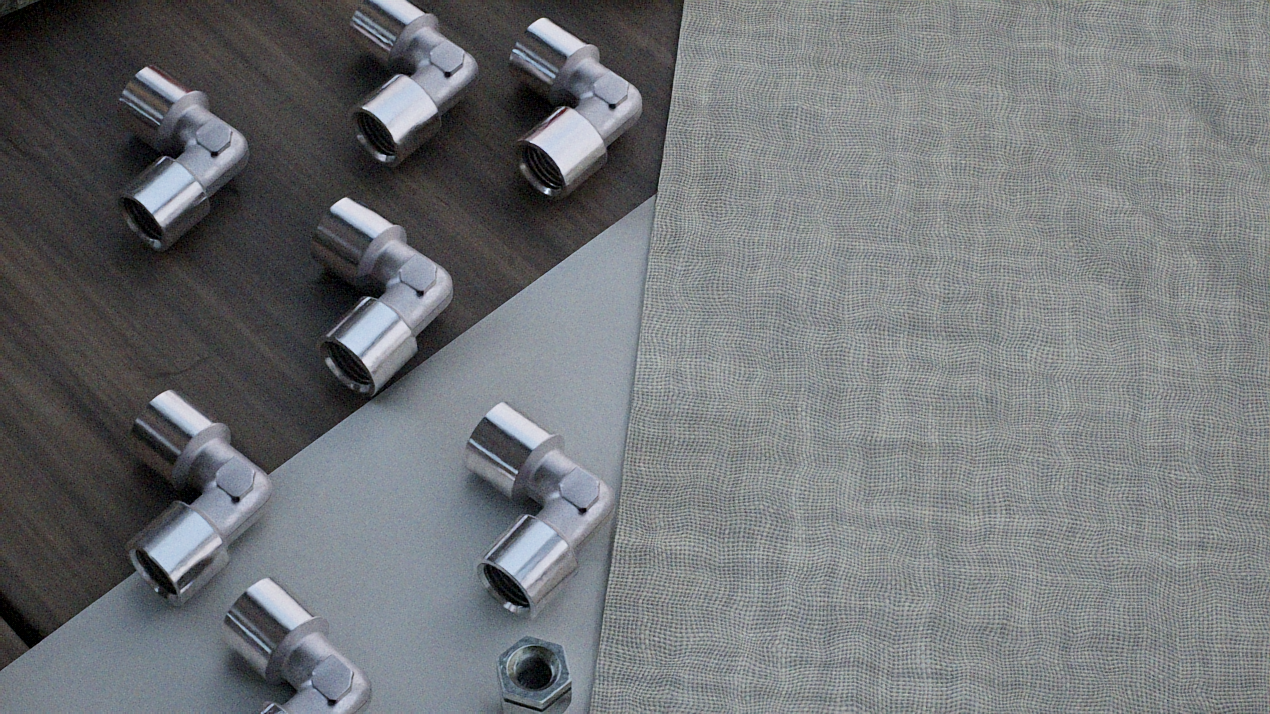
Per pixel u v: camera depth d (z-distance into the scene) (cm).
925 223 53.5
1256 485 49.8
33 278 52.3
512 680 45.5
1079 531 49.1
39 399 50.5
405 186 54.0
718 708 46.6
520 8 57.1
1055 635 47.7
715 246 53.0
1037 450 50.2
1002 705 46.8
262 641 45.9
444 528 49.0
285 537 48.7
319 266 52.7
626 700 46.7
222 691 46.7
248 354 51.3
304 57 56.1
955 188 54.1
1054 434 50.4
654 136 55.0
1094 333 51.9
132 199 51.7
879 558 48.6
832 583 48.3
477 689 46.9
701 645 47.4
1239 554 48.9
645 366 51.2
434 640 47.5
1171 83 56.1
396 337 50.0
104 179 53.9
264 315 51.9
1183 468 50.0
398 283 50.9
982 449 50.2
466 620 47.8
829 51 56.4
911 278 52.7
